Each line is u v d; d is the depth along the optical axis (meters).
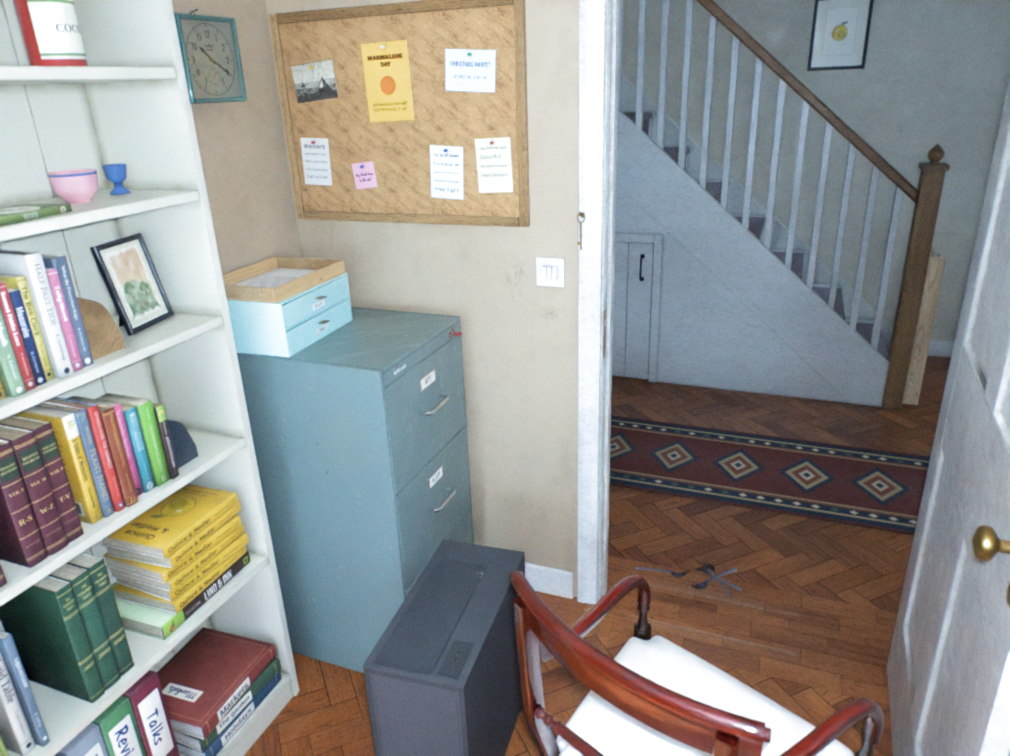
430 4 1.935
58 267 1.334
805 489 3.088
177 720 1.810
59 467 1.373
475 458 2.450
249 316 1.879
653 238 3.948
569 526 2.406
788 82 3.440
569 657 1.145
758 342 3.951
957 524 1.491
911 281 3.535
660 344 4.164
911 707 1.721
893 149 4.172
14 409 1.260
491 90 1.962
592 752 1.230
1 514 1.308
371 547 2.002
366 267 2.337
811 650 2.236
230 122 2.058
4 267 1.298
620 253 4.061
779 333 3.885
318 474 1.976
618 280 4.122
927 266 3.487
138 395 1.830
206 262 1.659
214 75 1.919
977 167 4.053
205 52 1.879
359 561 2.040
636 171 3.859
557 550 2.461
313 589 2.158
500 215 2.084
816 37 4.103
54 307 1.325
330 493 1.986
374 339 1.996
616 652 2.256
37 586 1.412
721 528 2.854
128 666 1.577
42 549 1.357
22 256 1.269
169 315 1.696
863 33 4.014
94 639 1.486
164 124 1.562
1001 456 1.234
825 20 4.058
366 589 2.071
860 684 2.103
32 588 1.419
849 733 1.949
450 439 2.201
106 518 1.490
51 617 1.432
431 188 2.133
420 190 2.151
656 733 1.388
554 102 1.926
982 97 3.931
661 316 4.102
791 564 2.628
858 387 3.833
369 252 2.312
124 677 1.562
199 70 1.870
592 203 1.969
